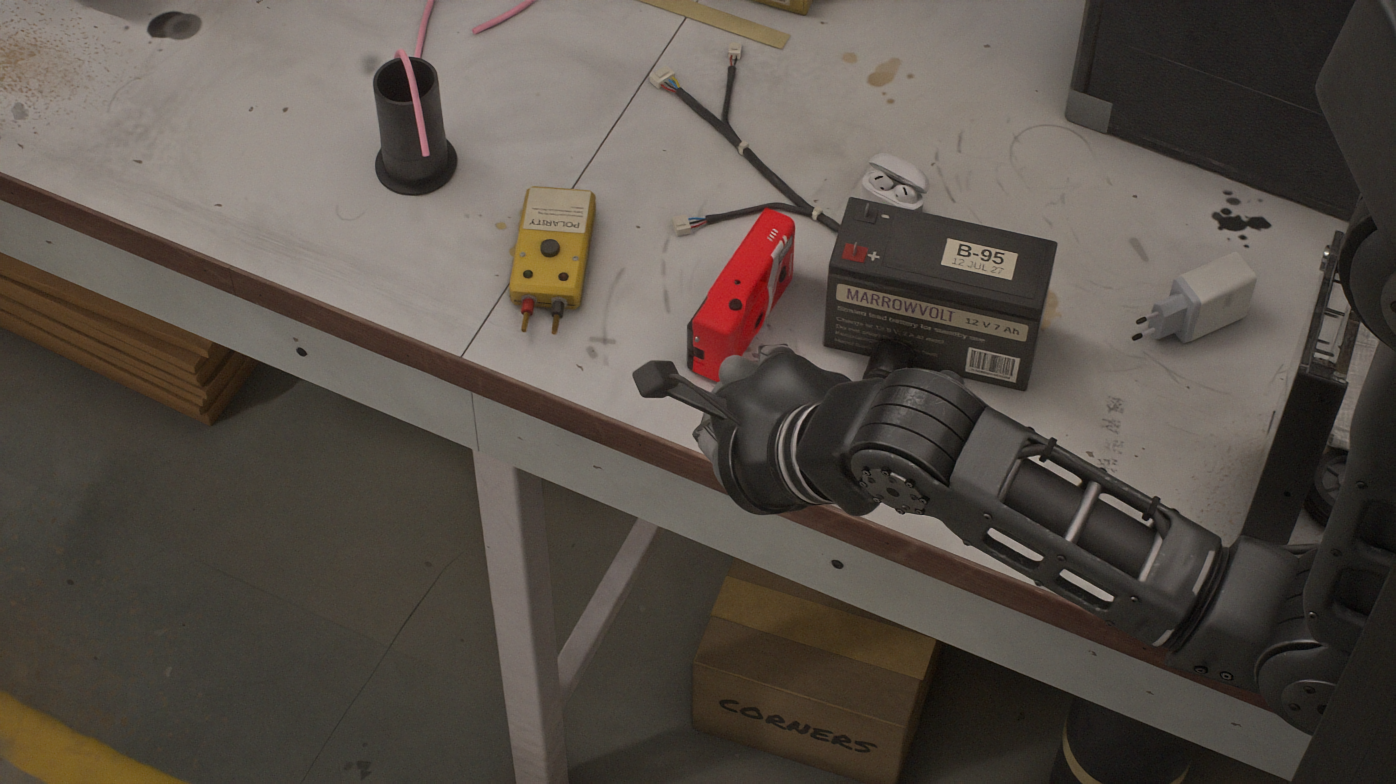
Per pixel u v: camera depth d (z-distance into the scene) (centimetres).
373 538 254.0
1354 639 118.3
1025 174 178.6
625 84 184.2
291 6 189.6
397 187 177.6
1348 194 173.6
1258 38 166.2
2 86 184.7
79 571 251.4
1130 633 129.2
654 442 164.5
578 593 249.9
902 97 183.3
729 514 169.6
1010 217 176.1
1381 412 103.6
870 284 161.9
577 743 239.3
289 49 186.7
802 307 171.1
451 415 177.1
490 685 243.3
